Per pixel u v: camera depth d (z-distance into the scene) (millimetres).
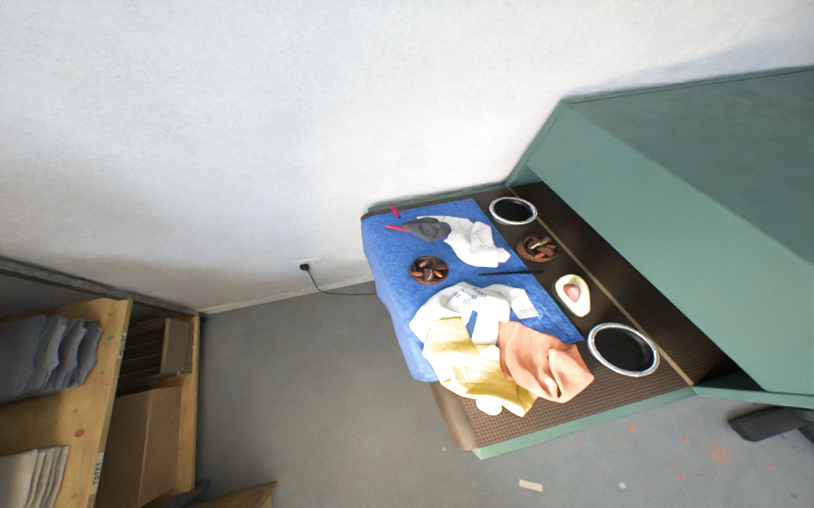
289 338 1343
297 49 390
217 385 1224
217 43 362
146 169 520
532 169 691
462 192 805
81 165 482
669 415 1138
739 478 1020
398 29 395
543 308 584
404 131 578
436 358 507
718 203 384
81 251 709
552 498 994
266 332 1362
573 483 1017
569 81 554
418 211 753
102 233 662
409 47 422
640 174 462
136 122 434
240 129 487
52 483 647
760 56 610
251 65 396
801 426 1069
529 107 595
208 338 1348
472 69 481
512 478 1027
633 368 493
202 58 374
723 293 409
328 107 486
